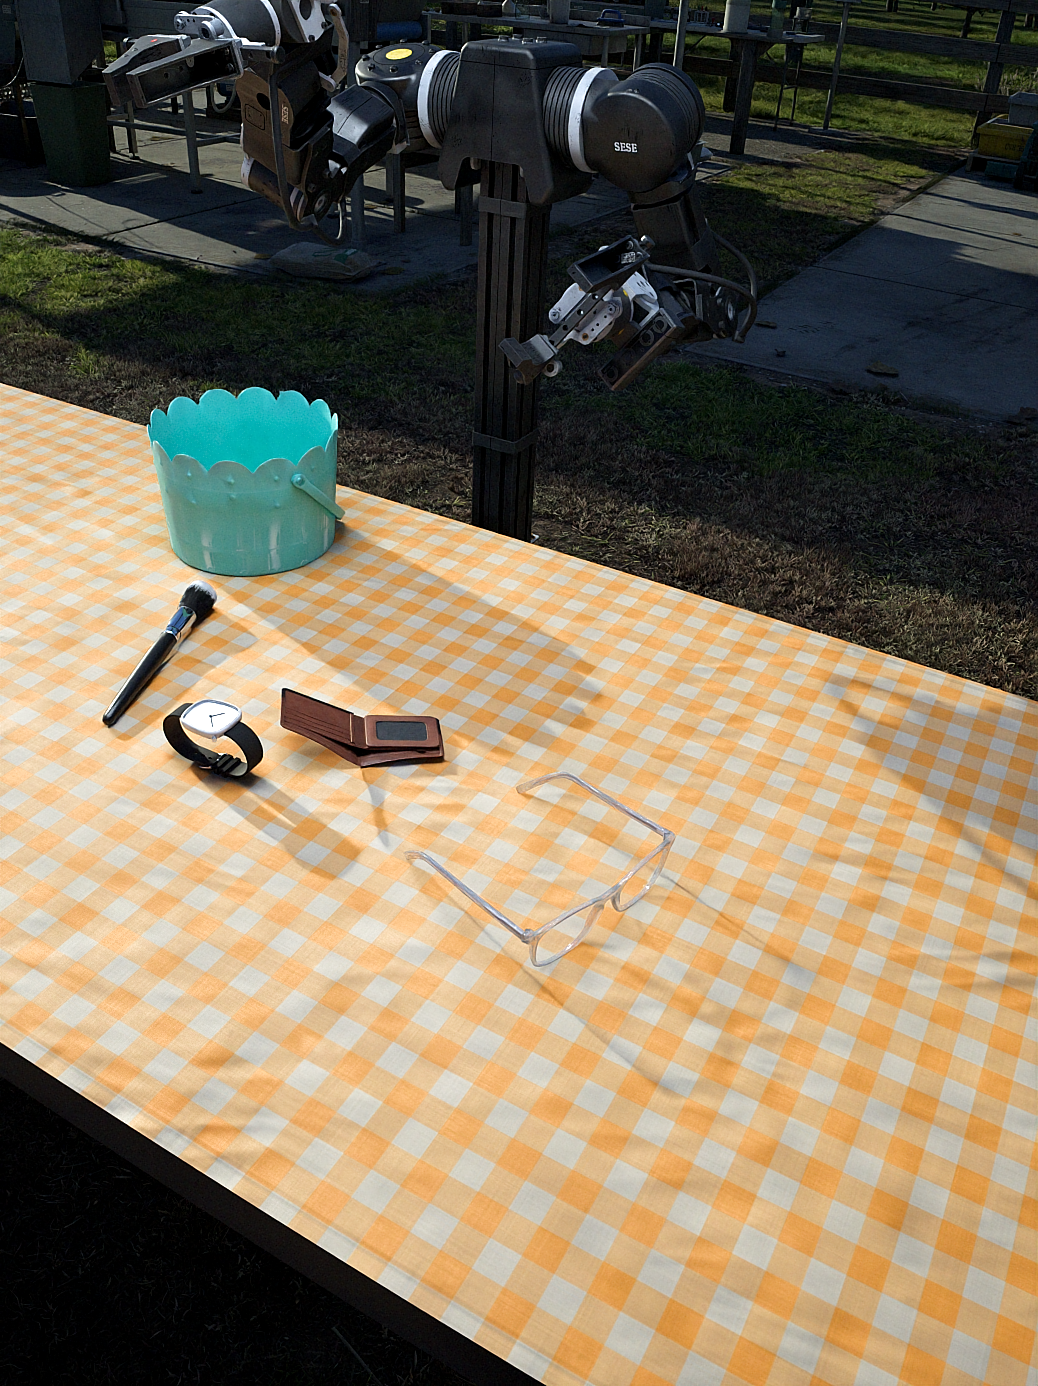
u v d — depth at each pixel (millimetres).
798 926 726
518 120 1142
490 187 1231
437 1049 633
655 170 1116
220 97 9282
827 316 4710
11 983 653
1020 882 771
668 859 772
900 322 4706
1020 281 5455
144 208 5737
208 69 872
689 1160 584
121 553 1086
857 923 731
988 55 8803
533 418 1405
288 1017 646
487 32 15826
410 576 1077
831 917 735
